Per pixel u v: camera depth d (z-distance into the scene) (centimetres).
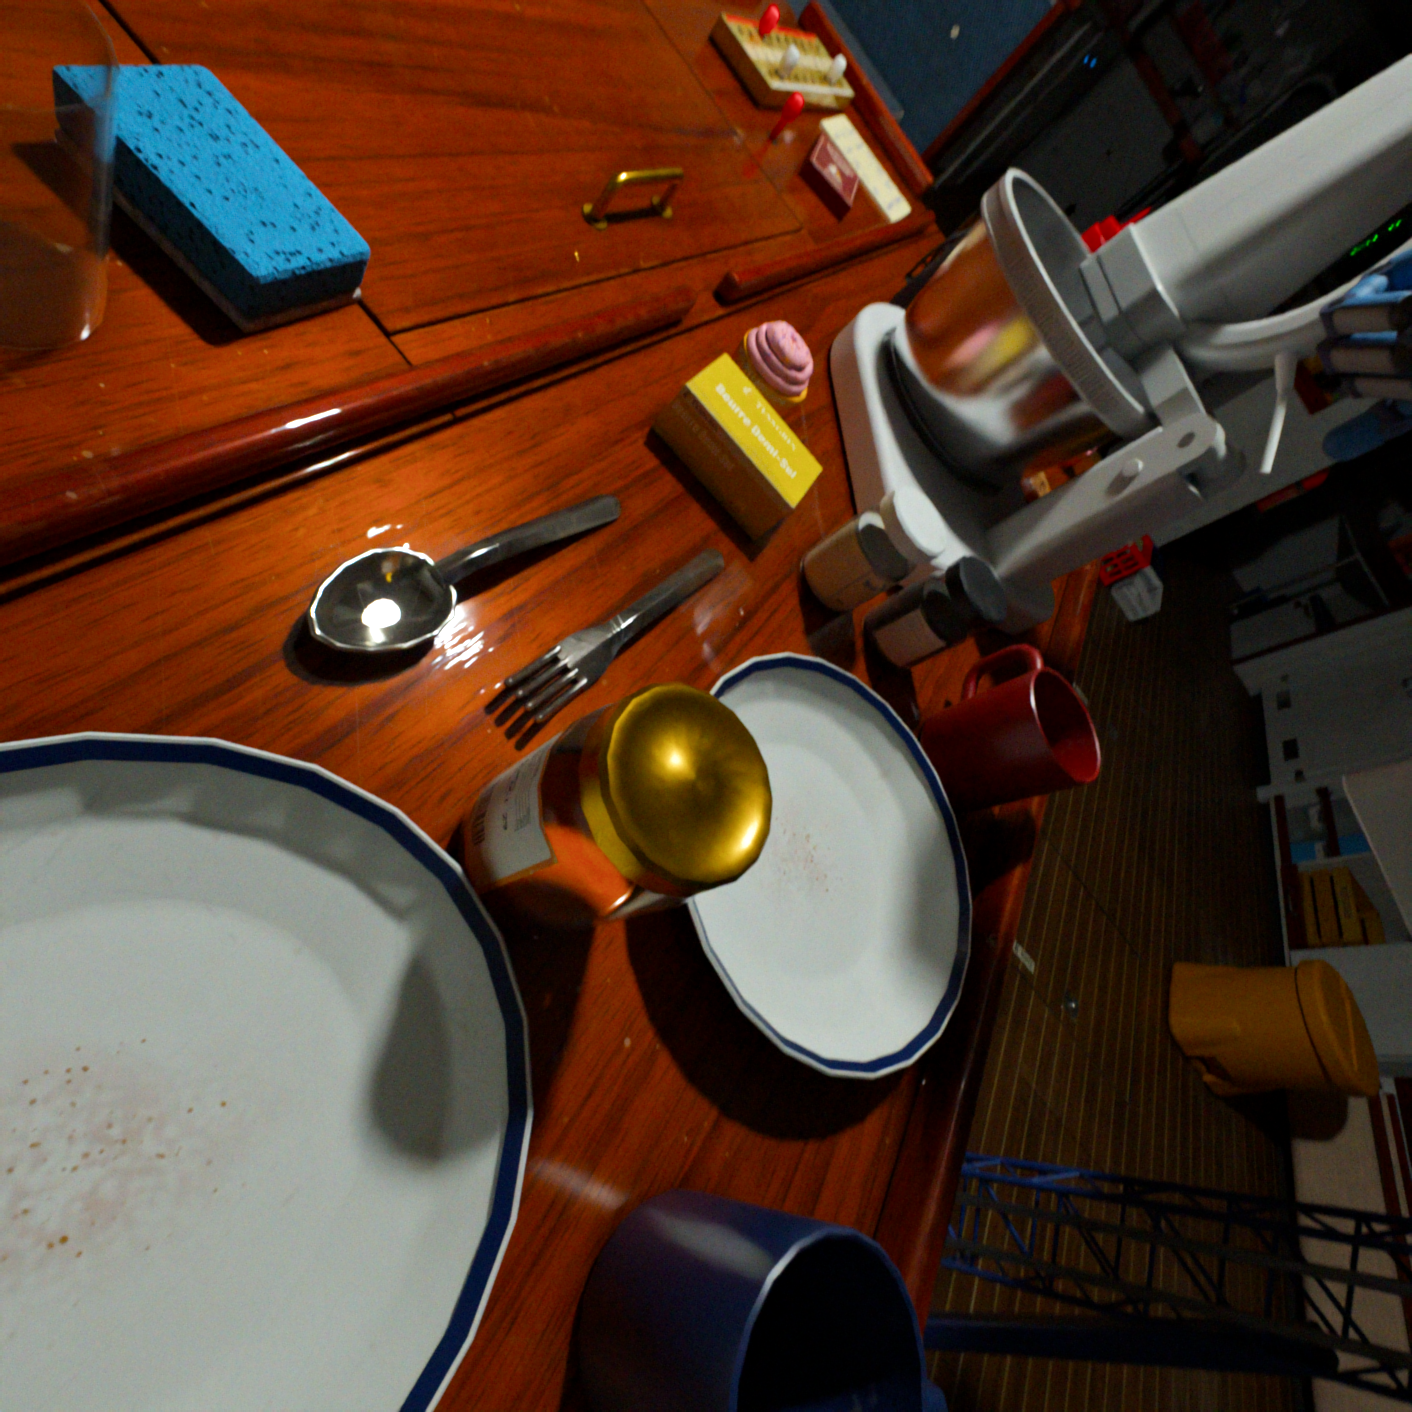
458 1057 23.5
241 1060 21.0
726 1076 31.3
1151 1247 71.3
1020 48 164.8
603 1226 25.9
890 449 55.0
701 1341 19.5
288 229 29.0
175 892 21.3
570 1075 27.1
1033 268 47.7
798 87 76.5
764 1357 25.8
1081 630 69.6
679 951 32.0
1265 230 46.0
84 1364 17.2
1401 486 486.1
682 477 44.3
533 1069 26.4
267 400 29.2
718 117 66.8
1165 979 222.1
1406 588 416.0
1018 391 52.8
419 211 38.4
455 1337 19.4
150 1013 20.1
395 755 27.3
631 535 39.6
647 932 31.4
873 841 42.5
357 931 23.6
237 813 22.0
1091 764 46.3
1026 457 57.8
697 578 40.4
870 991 37.2
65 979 19.3
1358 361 30.0
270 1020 21.8
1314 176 44.3
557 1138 26.0
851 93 88.0
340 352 32.2
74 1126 18.5
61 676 21.9
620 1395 21.4
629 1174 27.2
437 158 40.8
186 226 27.2
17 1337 16.7
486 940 23.6
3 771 17.9
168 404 26.7
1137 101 500.2
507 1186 21.4
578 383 41.4
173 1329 18.3
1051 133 529.3
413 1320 19.9
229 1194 19.8
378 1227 21.2
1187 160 459.1
